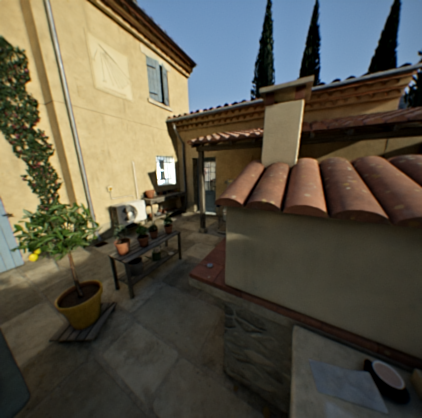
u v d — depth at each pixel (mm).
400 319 677
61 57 2774
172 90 5281
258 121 4265
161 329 1707
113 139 3790
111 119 3701
